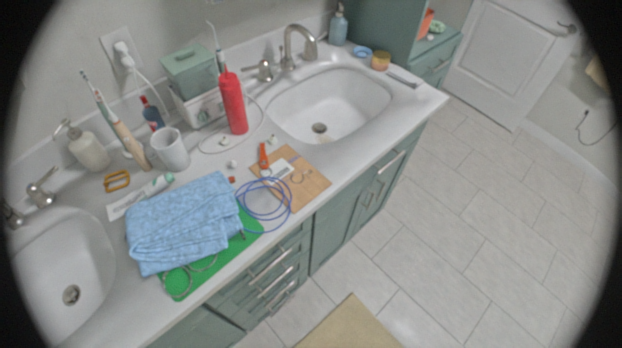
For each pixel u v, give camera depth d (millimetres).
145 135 743
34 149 577
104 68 615
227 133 755
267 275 812
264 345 1204
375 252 1482
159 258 521
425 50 995
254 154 714
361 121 1038
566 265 1442
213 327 747
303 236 793
